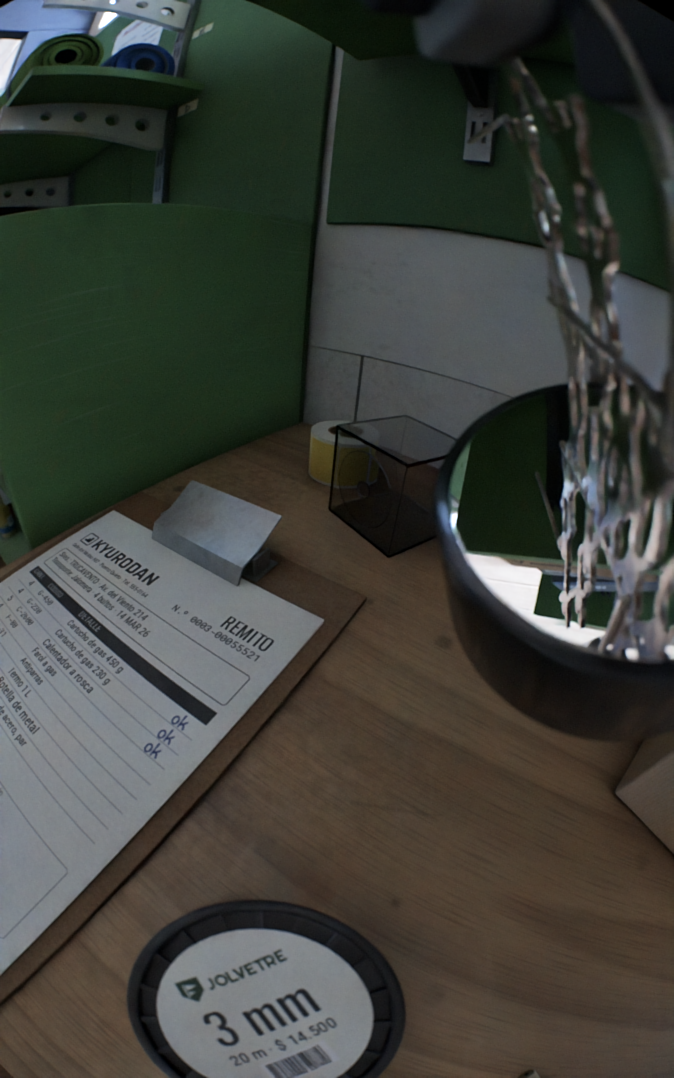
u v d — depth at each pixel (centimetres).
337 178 29.8
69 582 23.7
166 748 16.3
